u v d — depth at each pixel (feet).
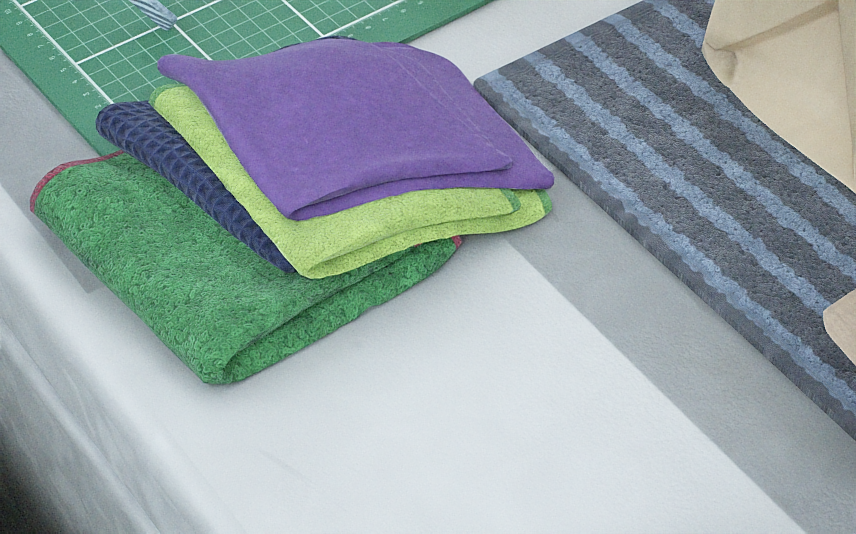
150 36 2.733
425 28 2.752
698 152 2.568
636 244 2.468
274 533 2.145
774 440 2.245
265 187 2.343
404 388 2.295
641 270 2.436
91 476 2.539
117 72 2.677
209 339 2.259
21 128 2.612
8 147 2.585
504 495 2.185
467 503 2.177
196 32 2.741
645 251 2.459
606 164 2.550
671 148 2.573
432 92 2.597
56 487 2.780
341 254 2.301
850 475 2.211
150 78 2.669
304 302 2.312
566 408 2.276
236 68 2.530
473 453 2.227
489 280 2.421
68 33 2.736
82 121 2.605
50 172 2.442
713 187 2.521
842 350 2.168
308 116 2.445
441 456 2.223
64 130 2.610
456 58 2.724
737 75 2.665
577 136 2.590
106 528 2.604
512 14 2.795
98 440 2.408
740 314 2.363
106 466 2.506
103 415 2.325
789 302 2.378
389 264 2.402
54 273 2.422
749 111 2.627
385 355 2.331
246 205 2.343
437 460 2.219
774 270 2.416
